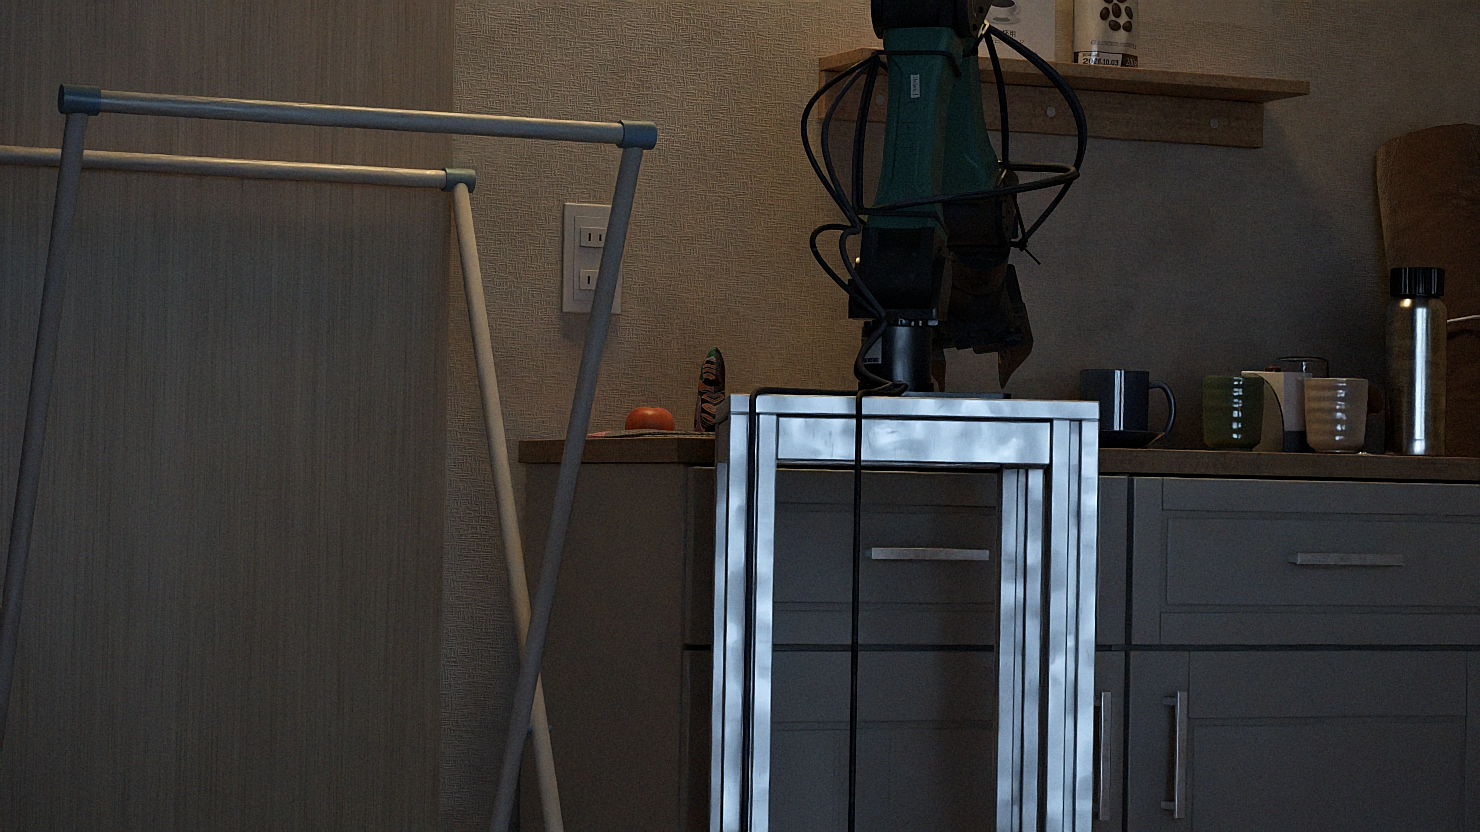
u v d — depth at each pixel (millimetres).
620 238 3296
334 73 3741
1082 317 4156
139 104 3069
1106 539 3625
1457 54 4376
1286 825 3706
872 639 3516
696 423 3859
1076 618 2952
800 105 4013
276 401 3710
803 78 4015
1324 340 4291
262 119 3117
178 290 3669
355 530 3743
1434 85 4361
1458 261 4172
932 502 3545
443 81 3790
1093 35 4070
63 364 3620
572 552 3716
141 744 3647
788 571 3480
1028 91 4113
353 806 3738
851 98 4021
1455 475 3807
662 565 3495
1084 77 4031
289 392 3716
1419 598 3778
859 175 3177
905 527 3532
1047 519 2972
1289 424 3904
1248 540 3693
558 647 3745
